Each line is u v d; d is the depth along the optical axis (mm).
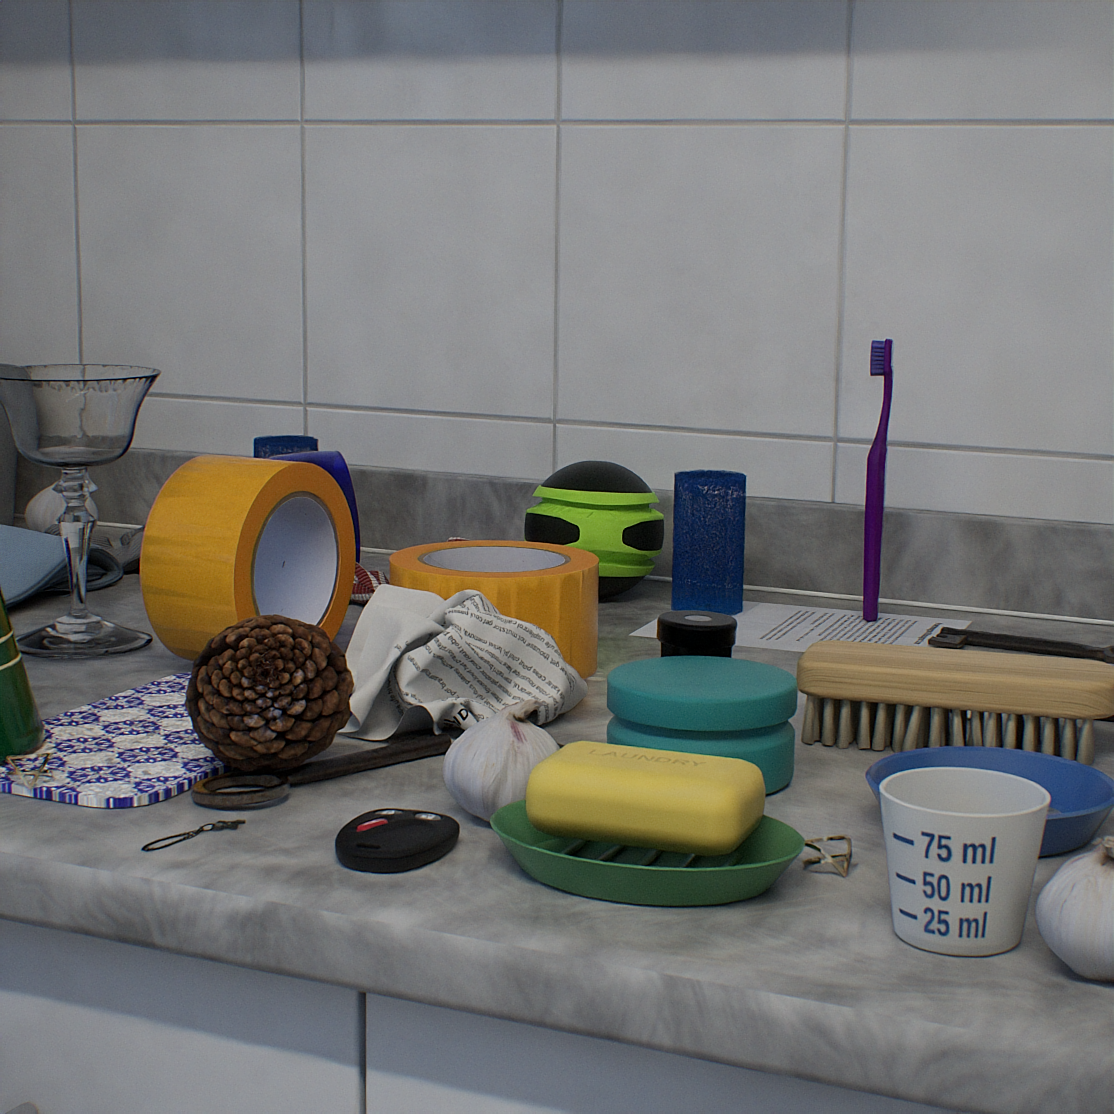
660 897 761
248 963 783
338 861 812
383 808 845
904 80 1283
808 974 702
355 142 1453
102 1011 847
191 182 1516
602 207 1382
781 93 1317
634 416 1396
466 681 998
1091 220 1248
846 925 749
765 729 901
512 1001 735
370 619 1053
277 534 1157
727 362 1361
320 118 1462
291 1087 812
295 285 1492
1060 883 698
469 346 1440
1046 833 816
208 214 1514
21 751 929
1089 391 1265
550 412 1422
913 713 971
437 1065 781
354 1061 797
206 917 787
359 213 1461
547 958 729
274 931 775
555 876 776
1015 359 1281
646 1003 712
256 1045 816
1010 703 951
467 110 1413
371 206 1456
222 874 795
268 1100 818
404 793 903
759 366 1352
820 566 1343
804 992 692
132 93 1526
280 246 1493
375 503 1478
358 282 1470
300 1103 811
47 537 1323
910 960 716
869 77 1292
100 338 1573
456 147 1421
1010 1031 663
